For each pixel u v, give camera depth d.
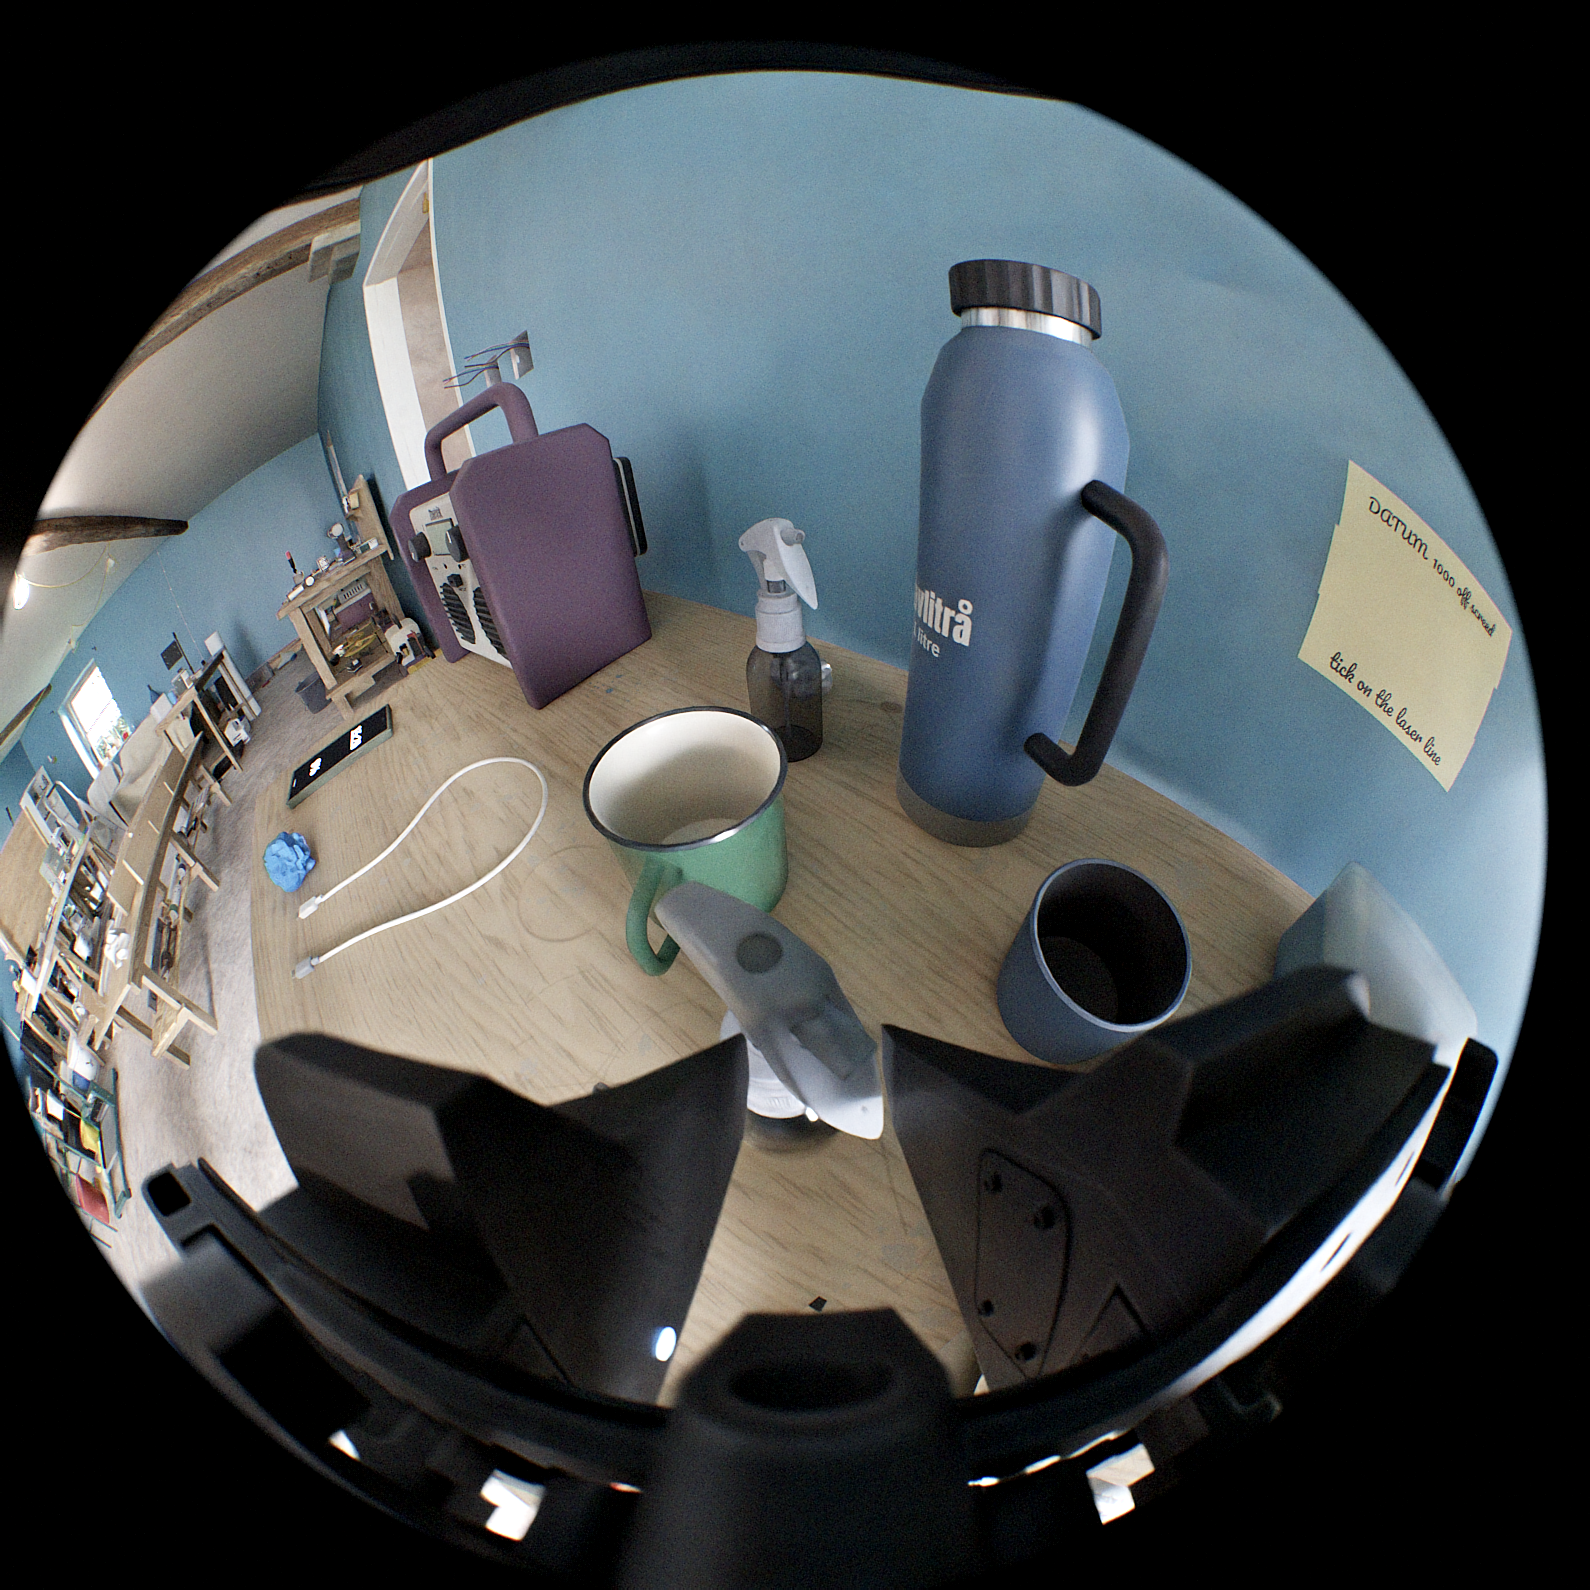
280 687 3.252
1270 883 0.217
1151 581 0.111
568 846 0.304
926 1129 0.062
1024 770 0.224
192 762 1.498
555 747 0.378
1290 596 0.149
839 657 0.426
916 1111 0.067
